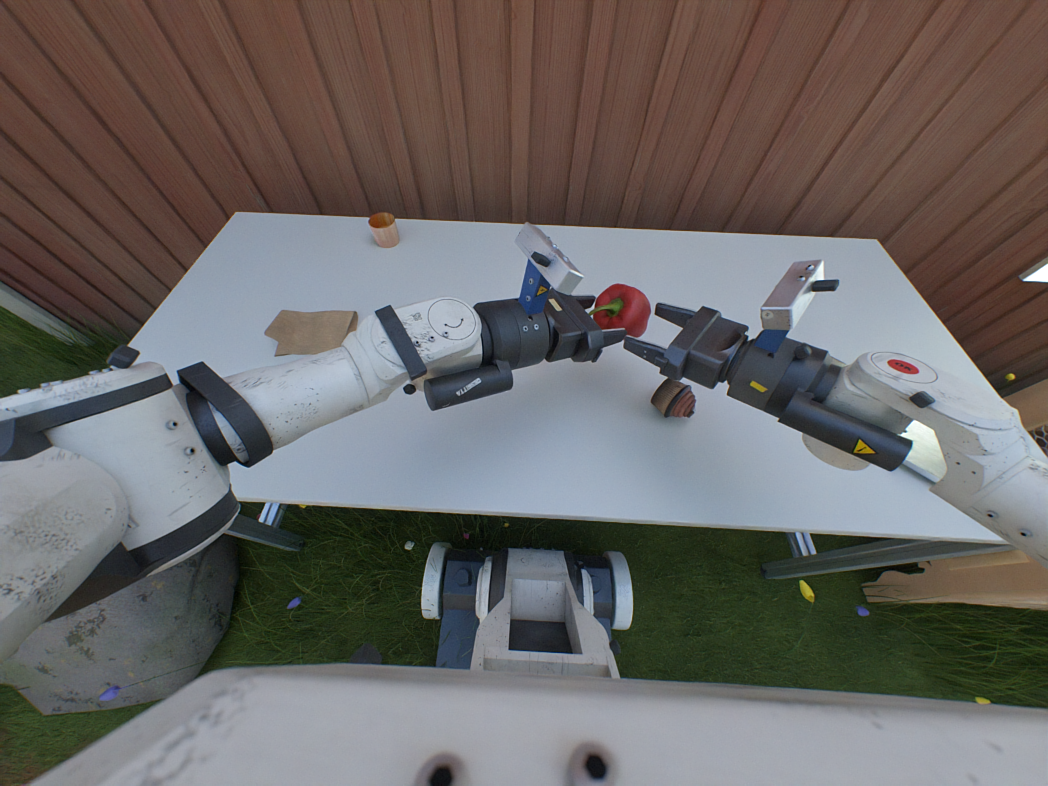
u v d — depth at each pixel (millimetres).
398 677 64
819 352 381
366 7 657
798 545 1028
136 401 225
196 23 701
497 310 404
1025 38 634
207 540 250
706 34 666
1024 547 280
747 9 636
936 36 640
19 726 960
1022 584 796
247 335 701
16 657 843
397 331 324
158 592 900
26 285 1372
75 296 1406
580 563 648
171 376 647
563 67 720
